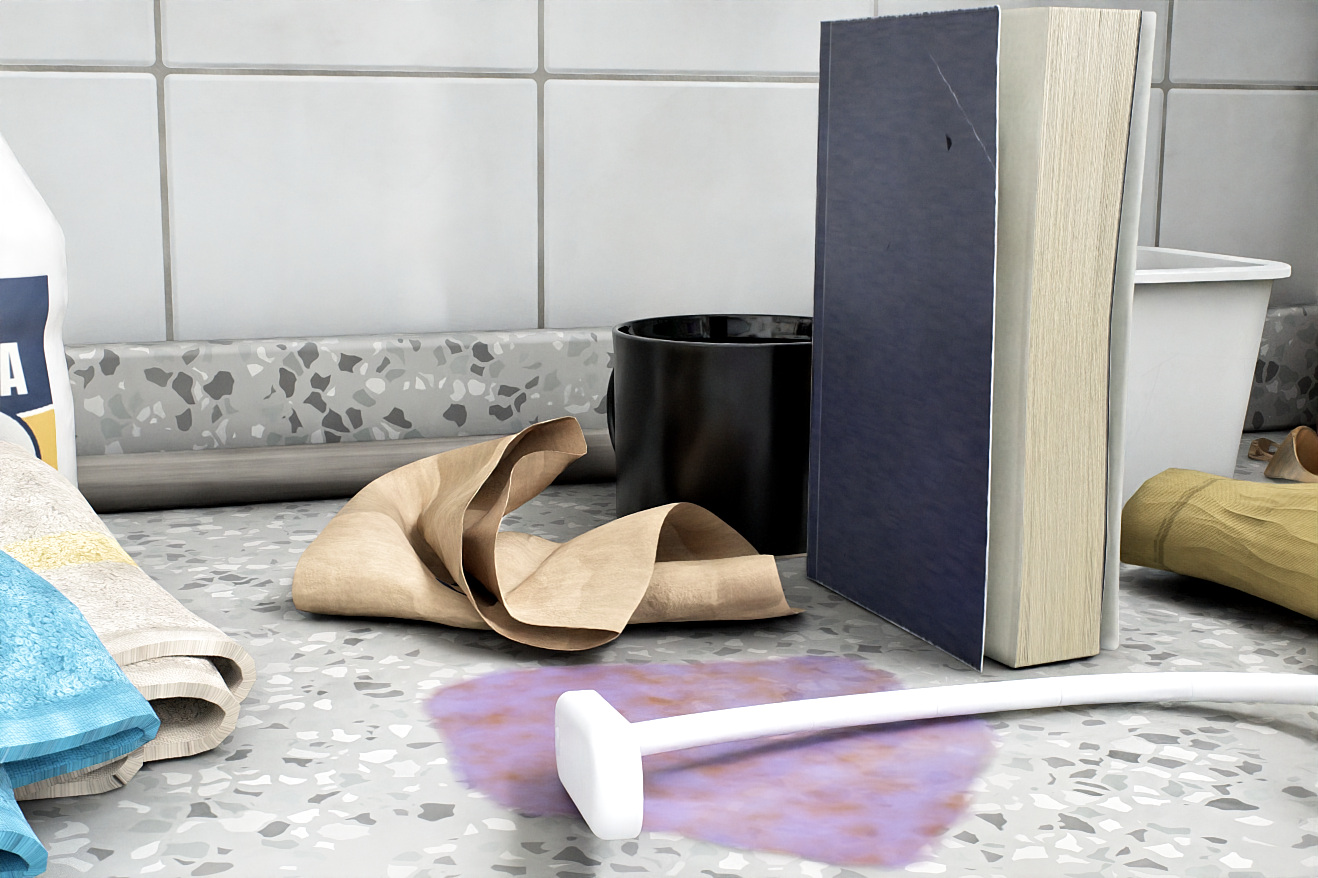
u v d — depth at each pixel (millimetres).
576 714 378
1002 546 504
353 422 726
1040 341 487
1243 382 700
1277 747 445
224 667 459
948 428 508
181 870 368
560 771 407
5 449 535
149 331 715
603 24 755
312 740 444
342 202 731
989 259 480
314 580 540
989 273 480
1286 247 890
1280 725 461
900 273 528
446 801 406
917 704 451
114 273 706
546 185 759
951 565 511
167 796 407
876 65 533
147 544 637
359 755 434
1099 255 491
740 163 786
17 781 387
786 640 530
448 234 748
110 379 692
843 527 572
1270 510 553
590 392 758
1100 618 514
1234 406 701
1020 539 496
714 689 485
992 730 456
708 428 615
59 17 684
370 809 401
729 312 797
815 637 534
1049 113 476
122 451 698
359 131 729
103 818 394
